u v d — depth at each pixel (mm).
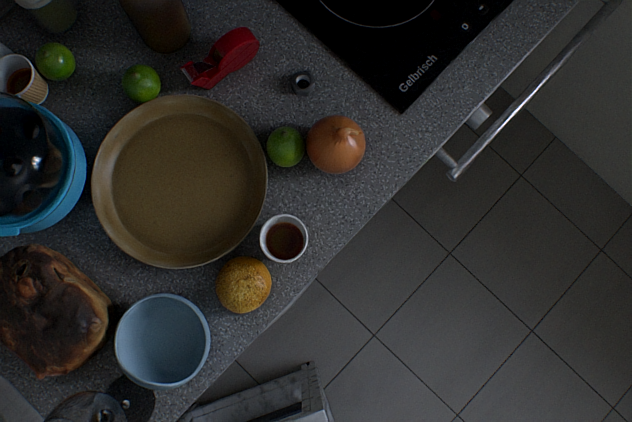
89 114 809
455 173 996
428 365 1653
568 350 1667
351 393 1637
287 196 797
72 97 812
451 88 826
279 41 831
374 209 797
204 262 752
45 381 752
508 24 843
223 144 799
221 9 837
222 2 839
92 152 801
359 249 1700
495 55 835
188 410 1506
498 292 1689
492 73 831
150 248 775
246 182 792
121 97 814
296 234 770
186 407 752
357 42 827
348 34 829
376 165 806
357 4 836
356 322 1668
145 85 760
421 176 1737
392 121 817
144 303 735
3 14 829
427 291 1686
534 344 1668
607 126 1528
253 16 836
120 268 777
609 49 1300
